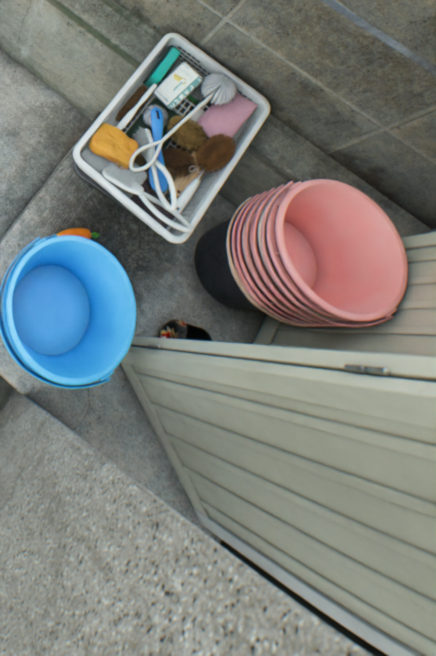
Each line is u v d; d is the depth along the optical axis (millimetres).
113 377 1310
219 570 382
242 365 781
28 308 1283
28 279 1311
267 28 1170
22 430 1062
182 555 425
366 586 705
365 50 1057
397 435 549
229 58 1309
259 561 982
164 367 1048
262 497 887
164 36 1330
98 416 1271
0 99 1715
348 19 1033
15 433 1093
